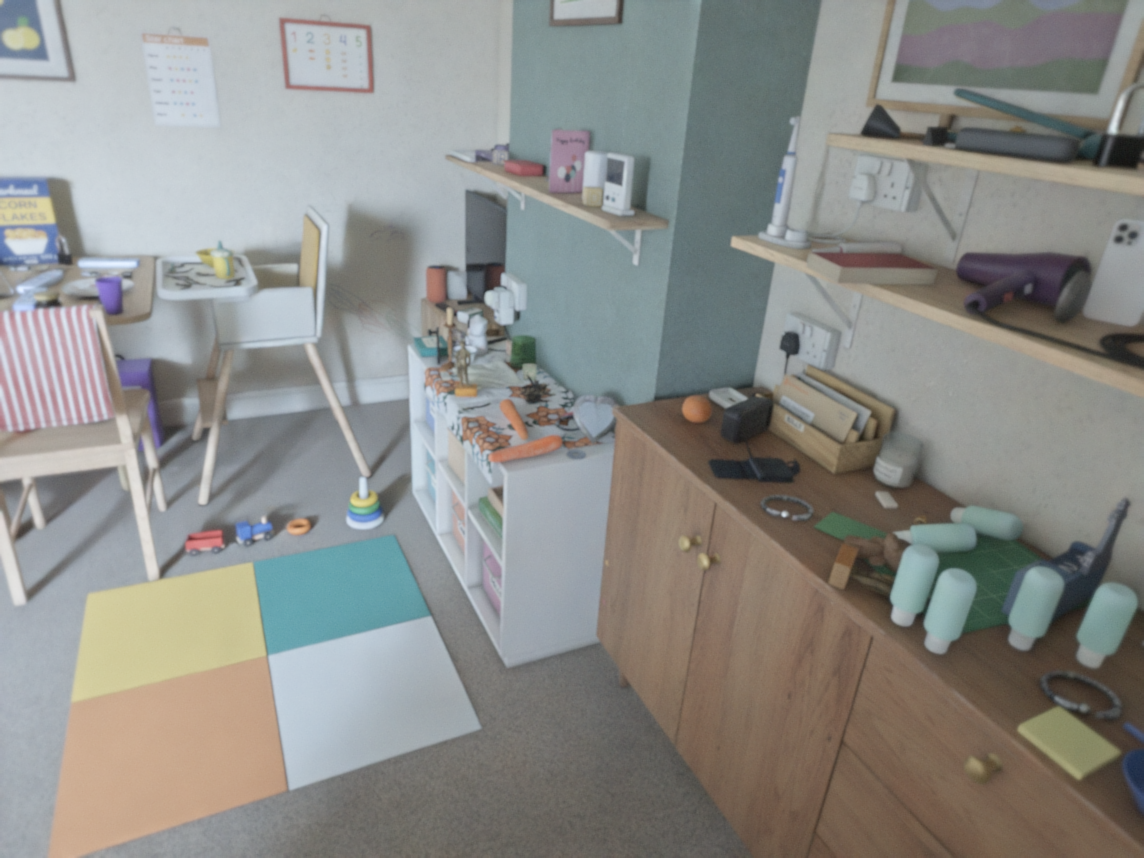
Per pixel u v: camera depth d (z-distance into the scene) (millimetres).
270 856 1537
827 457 1494
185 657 2011
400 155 3172
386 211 3241
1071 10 1134
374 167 3147
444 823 1627
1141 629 1102
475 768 1758
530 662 2081
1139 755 847
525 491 1819
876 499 1401
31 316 1867
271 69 2846
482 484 2122
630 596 1772
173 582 2285
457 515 2319
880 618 1088
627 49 1718
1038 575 1000
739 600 1377
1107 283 1093
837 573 1140
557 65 2043
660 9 1583
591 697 1979
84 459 2124
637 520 1691
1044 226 1221
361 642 2103
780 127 1657
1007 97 1240
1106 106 1110
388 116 3089
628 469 1697
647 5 1624
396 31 2974
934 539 1209
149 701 1870
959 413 1408
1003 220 1281
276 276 2889
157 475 2573
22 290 2363
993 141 1052
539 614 2008
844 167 1578
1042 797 880
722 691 1468
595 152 1817
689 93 1531
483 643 2137
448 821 1632
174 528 2546
